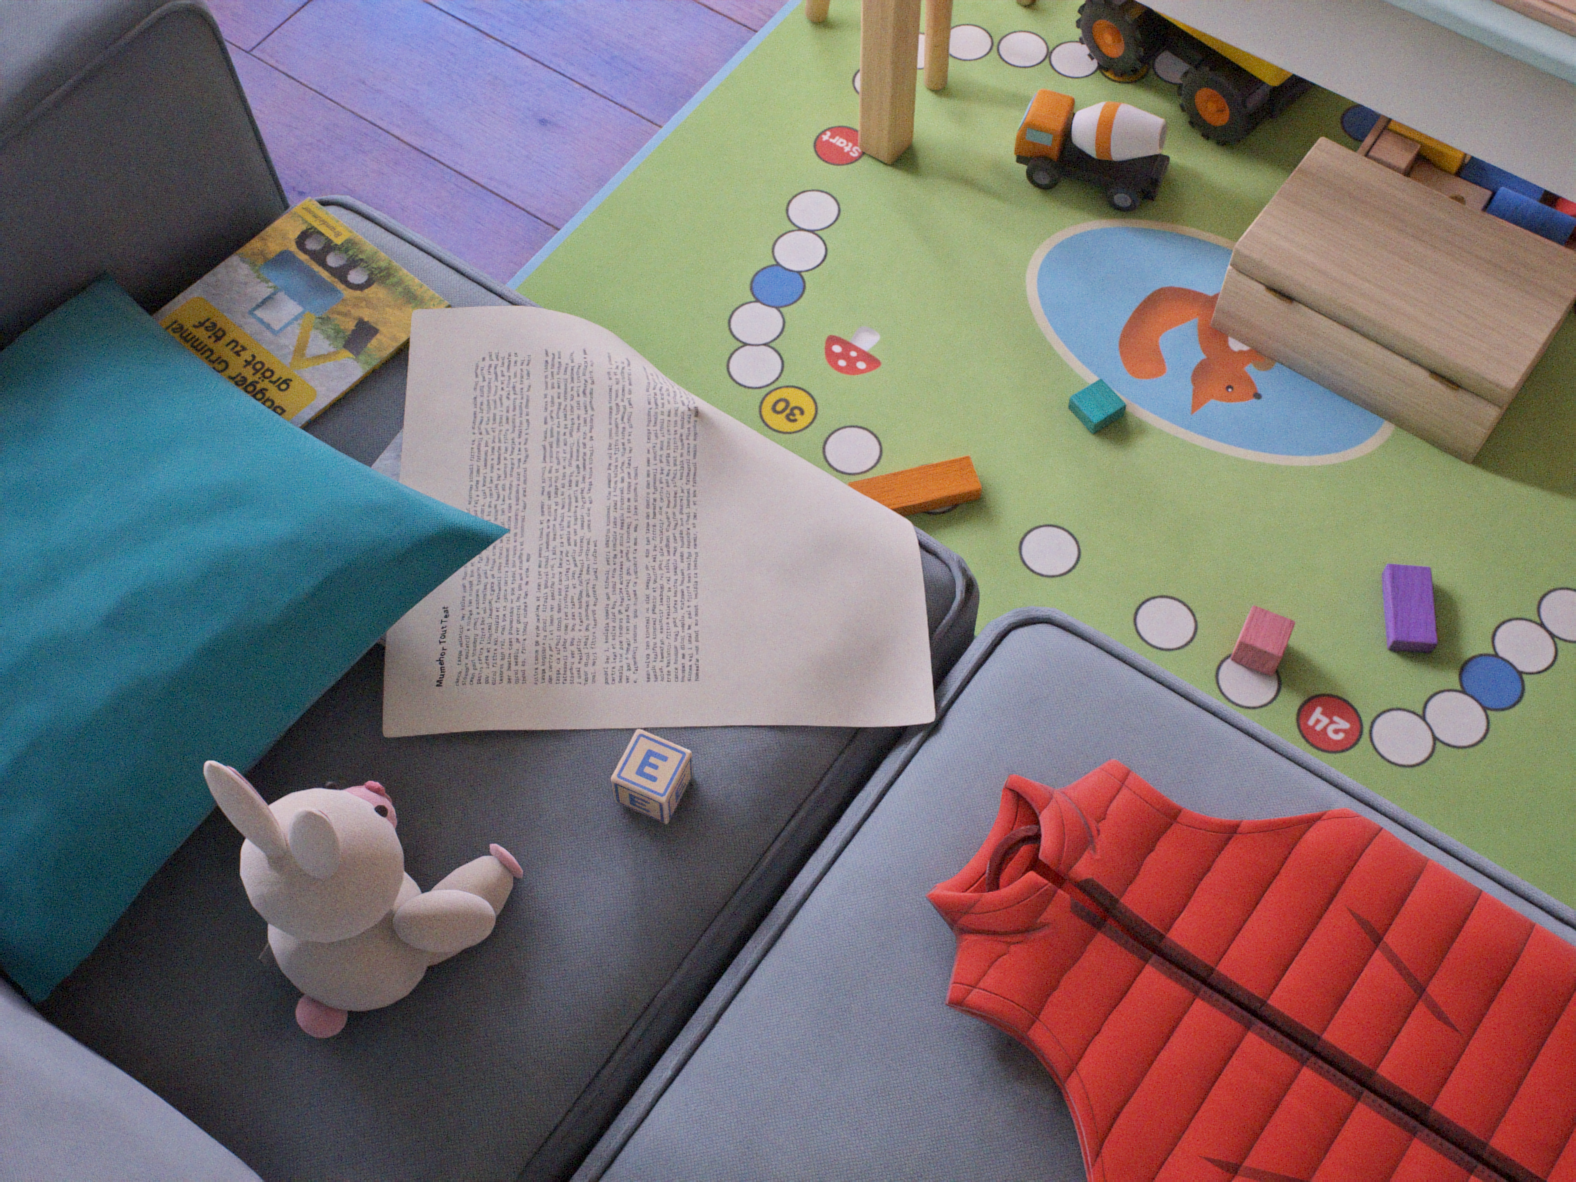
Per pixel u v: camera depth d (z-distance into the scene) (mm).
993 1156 930
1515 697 1513
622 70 1908
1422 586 1546
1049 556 1591
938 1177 925
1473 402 1566
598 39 1932
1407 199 1633
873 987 977
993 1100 942
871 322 1725
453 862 1018
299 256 1228
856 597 1104
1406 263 1596
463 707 1055
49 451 1035
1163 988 943
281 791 1053
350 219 1283
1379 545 1590
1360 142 1828
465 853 1021
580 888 1010
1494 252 1600
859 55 1903
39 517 1007
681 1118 948
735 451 1152
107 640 964
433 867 1017
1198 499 1618
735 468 1144
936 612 1115
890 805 1043
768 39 1918
